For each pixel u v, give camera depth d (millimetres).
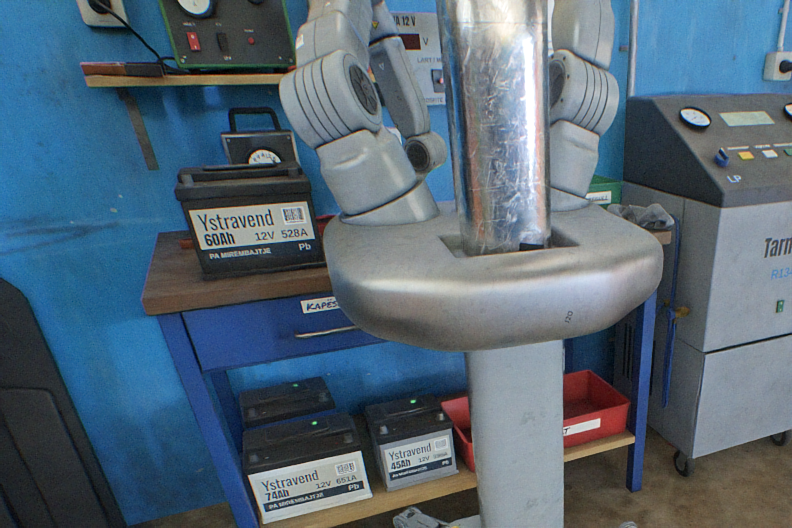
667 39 1930
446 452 1709
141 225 1562
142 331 1678
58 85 1372
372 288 770
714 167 1598
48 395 1559
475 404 966
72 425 1627
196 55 1272
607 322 880
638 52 1909
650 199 1833
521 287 793
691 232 1702
